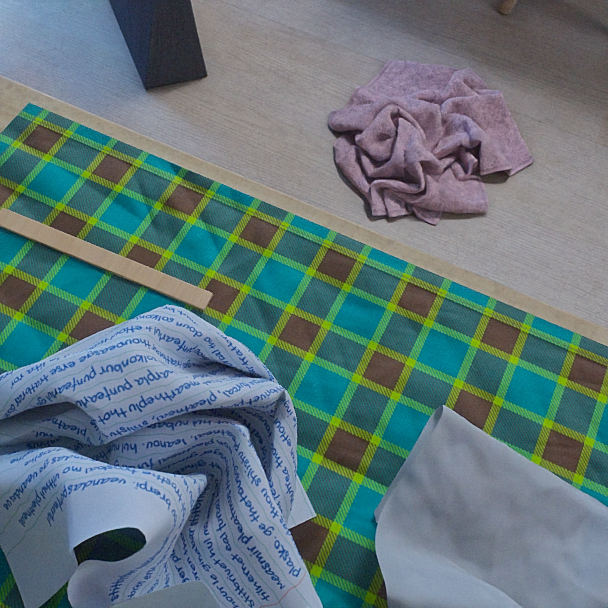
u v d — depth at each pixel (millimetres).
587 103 1506
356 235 402
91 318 367
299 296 380
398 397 356
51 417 309
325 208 1341
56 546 274
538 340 376
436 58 1543
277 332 369
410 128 1330
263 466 317
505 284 1286
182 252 388
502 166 1369
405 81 1495
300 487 332
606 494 339
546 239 1337
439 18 1602
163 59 1402
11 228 387
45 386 286
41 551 285
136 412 280
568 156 1435
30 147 416
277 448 304
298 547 320
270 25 1561
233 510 290
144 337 290
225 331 368
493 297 388
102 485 253
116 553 314
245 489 288
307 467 337
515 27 1603
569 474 343
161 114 1425
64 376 284
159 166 415
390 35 1568
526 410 357
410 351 369
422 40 1566
